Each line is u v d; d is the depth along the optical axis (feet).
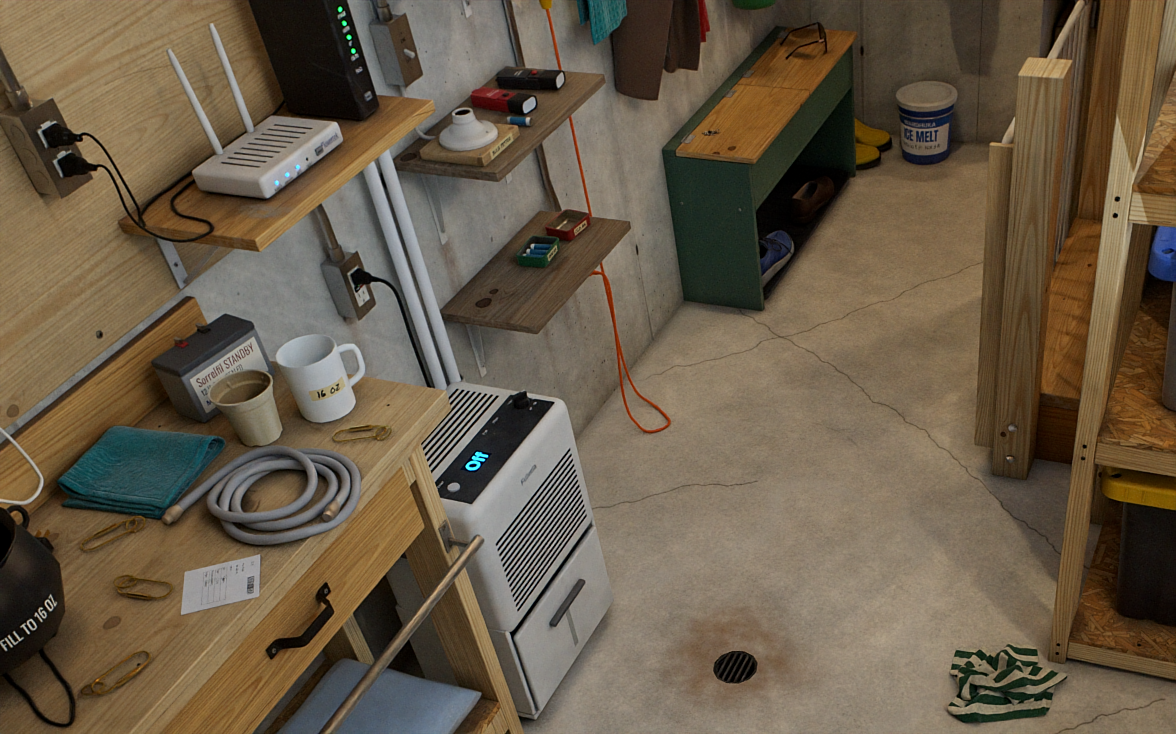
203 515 5.674
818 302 11.938
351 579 6.006
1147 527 7.716
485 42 8.317
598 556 8.649
